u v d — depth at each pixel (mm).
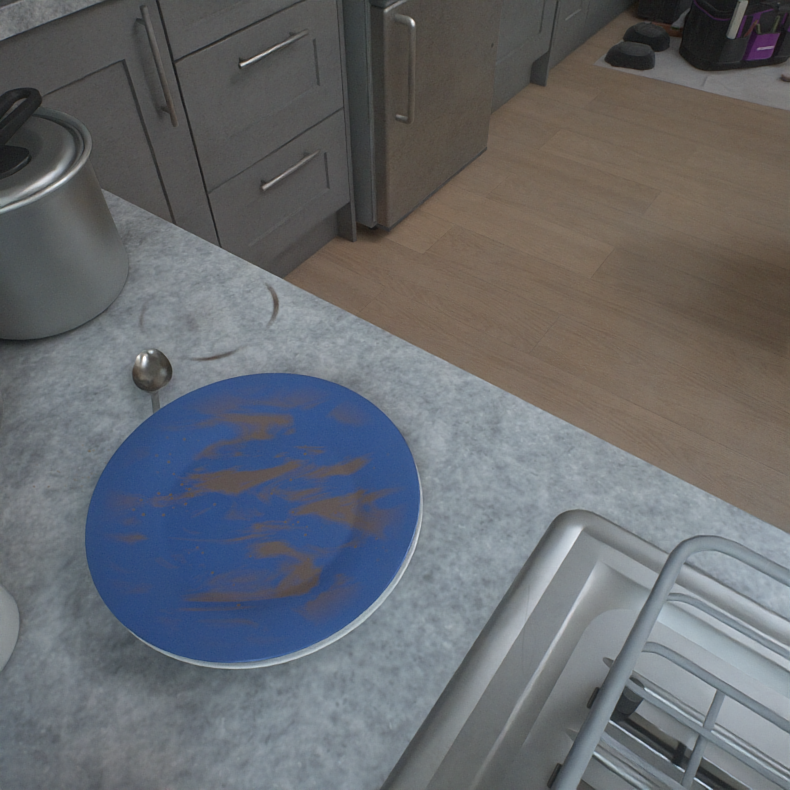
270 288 560
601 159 2383
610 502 422
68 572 396
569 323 1837
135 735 337
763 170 2325
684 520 413
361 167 1923
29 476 440
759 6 2609
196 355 511
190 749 333
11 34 1001
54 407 479
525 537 407
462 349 1777
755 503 1462
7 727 341
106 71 1175
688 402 1650
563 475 436
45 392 488
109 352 514
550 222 2141
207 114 1391
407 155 1915
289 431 449
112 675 357
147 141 1309
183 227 1478
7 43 1018
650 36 2932
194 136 1389
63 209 463
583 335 1806
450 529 411
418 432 460
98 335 526
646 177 2305
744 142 2448
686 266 1990
